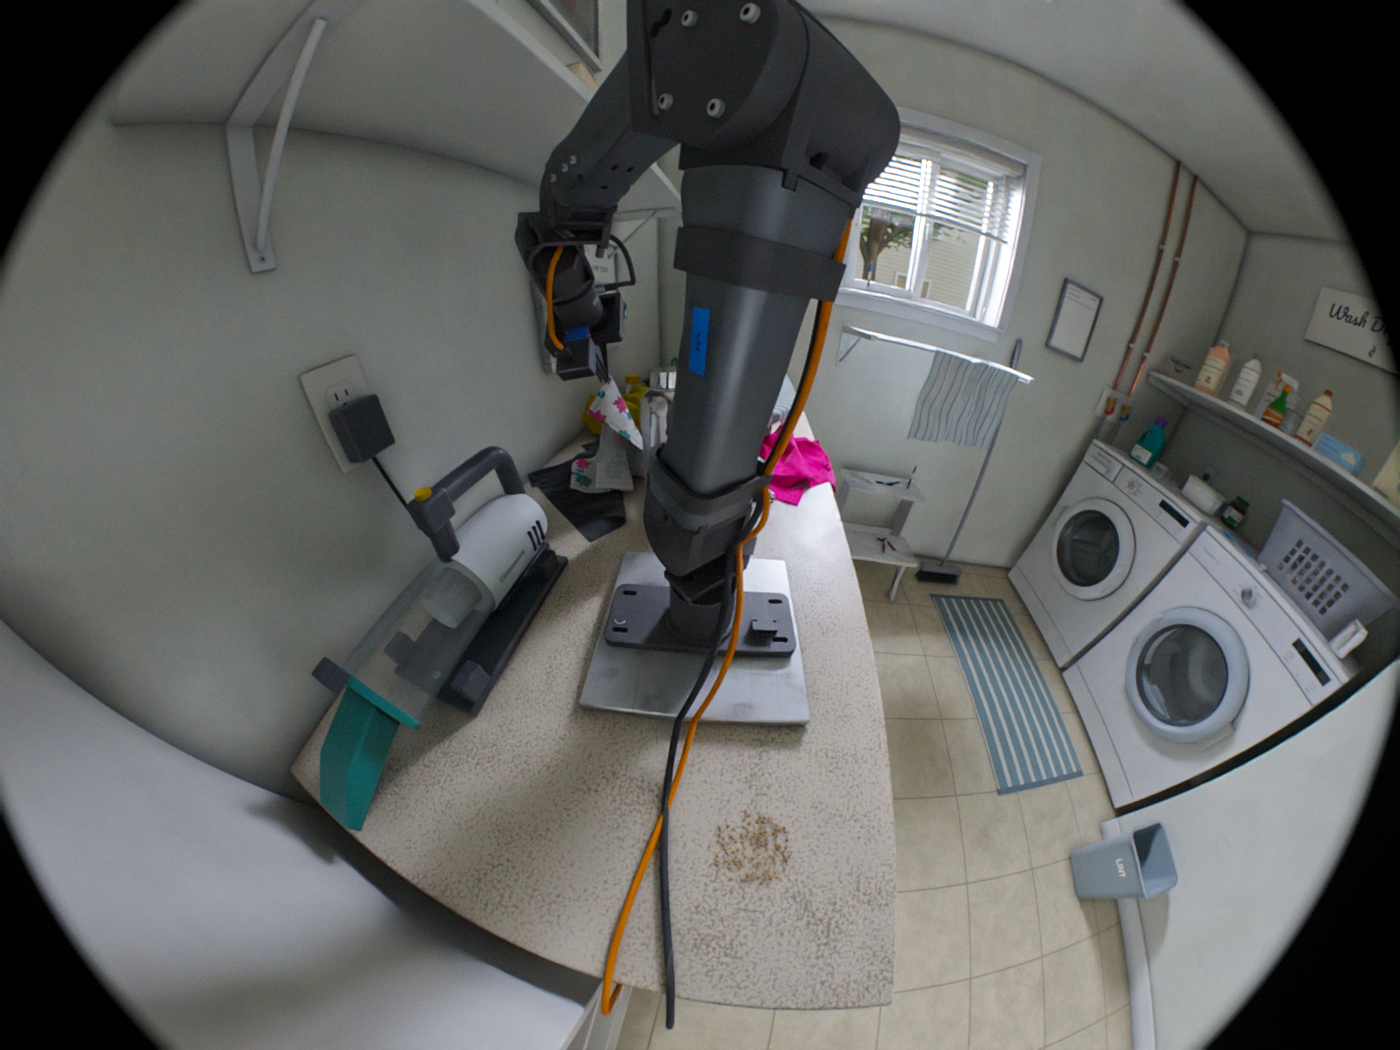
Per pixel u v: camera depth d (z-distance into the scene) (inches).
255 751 5.51
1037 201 20.43
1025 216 22.55
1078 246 21.30
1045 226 22.21
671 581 10.73
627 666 11.36
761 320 4.79
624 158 5.38
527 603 13.56
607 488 21.30
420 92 3.97
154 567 3.04
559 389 25.80
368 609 11.66
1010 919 14.78
